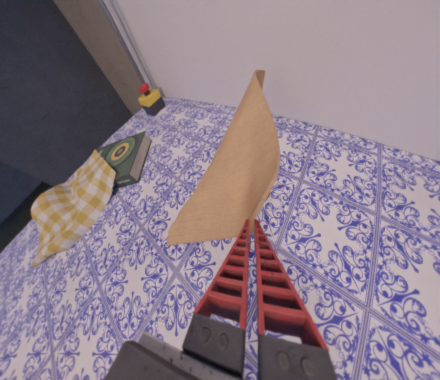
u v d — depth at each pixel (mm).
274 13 168
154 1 252
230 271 77
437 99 125
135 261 197
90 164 322
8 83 1187
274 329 56
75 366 143
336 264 137
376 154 184
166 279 174
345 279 128
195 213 186
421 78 123
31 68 1272
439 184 141
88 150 2080
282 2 155
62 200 303
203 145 293
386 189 157
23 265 255
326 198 174
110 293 181
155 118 426
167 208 232
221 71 289
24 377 148
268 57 215
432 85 121
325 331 113
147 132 392
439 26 102
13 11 1082
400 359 90
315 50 170
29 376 147
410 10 104
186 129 343
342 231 150
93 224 260
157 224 221
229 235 171
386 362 92
